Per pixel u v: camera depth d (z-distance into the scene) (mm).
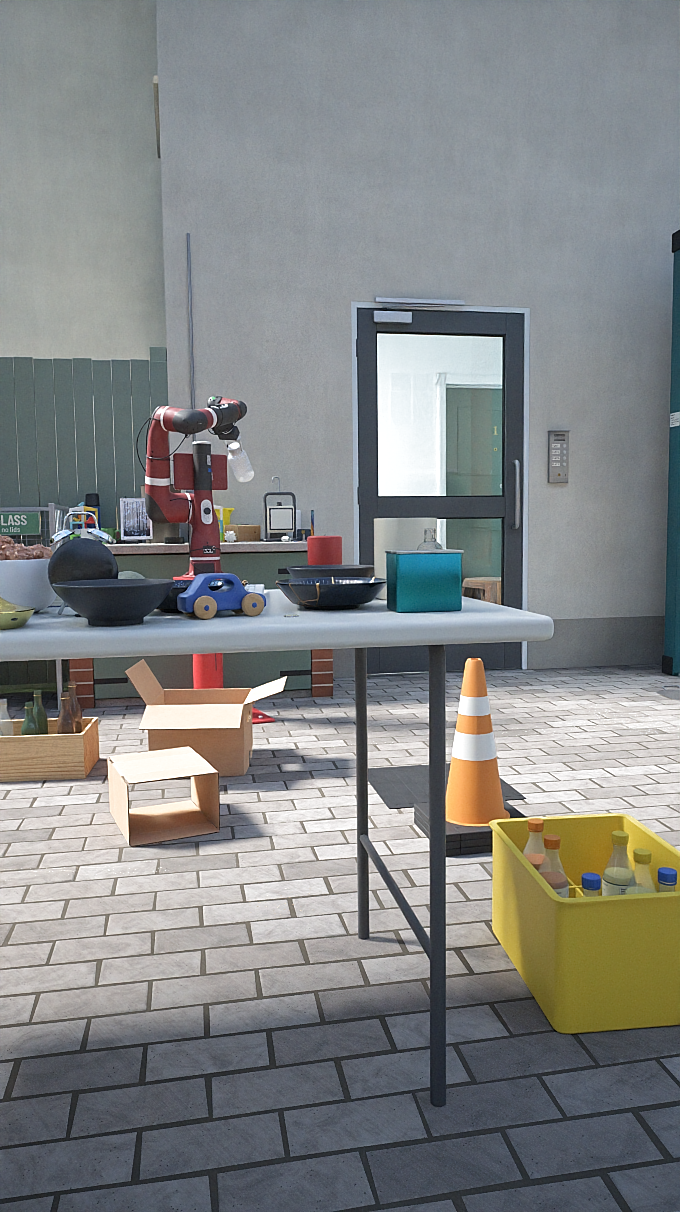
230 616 1236
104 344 6547
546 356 5050
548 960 1493
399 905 1467
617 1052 1414
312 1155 1193
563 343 5062
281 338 4760
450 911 1940
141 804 2733
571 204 4993
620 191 5040
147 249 6541
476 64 4817
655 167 5066
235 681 4332
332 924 1884
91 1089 1340
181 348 4667
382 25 4704
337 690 4608
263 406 4776
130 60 6396
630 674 4995
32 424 4573
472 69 4816
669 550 4922
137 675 3090
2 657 1056
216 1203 1110
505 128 4881
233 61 4579
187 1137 1231
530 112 4899
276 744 3469
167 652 1094
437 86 4789
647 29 4979
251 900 2015
